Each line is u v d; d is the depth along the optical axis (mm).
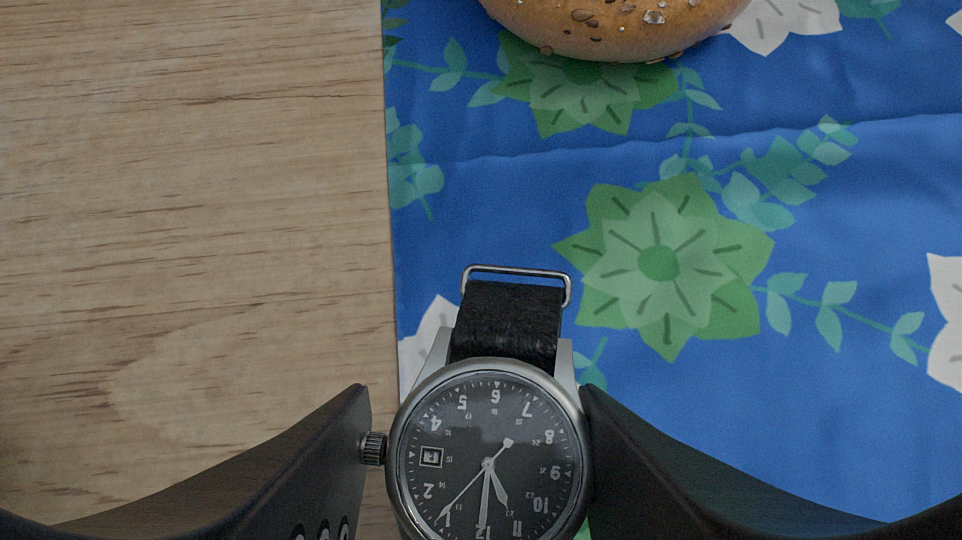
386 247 225
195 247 226
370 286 219
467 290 148
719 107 245
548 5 232
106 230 229
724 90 249
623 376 204
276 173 237
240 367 208
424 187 233
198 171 238
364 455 131
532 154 239
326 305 216
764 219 226
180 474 195
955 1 265
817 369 205
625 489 104
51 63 259
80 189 236
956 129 240
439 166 237
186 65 258
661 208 228
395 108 248
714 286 217
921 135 239
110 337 213
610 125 243
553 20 234
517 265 220
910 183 231
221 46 262
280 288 219
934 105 245
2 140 245
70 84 255
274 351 210
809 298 215
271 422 201
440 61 257
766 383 203
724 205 228
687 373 205
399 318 213
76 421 202
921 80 249
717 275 218
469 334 137
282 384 206
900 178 232
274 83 254
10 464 197
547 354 135
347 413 119
